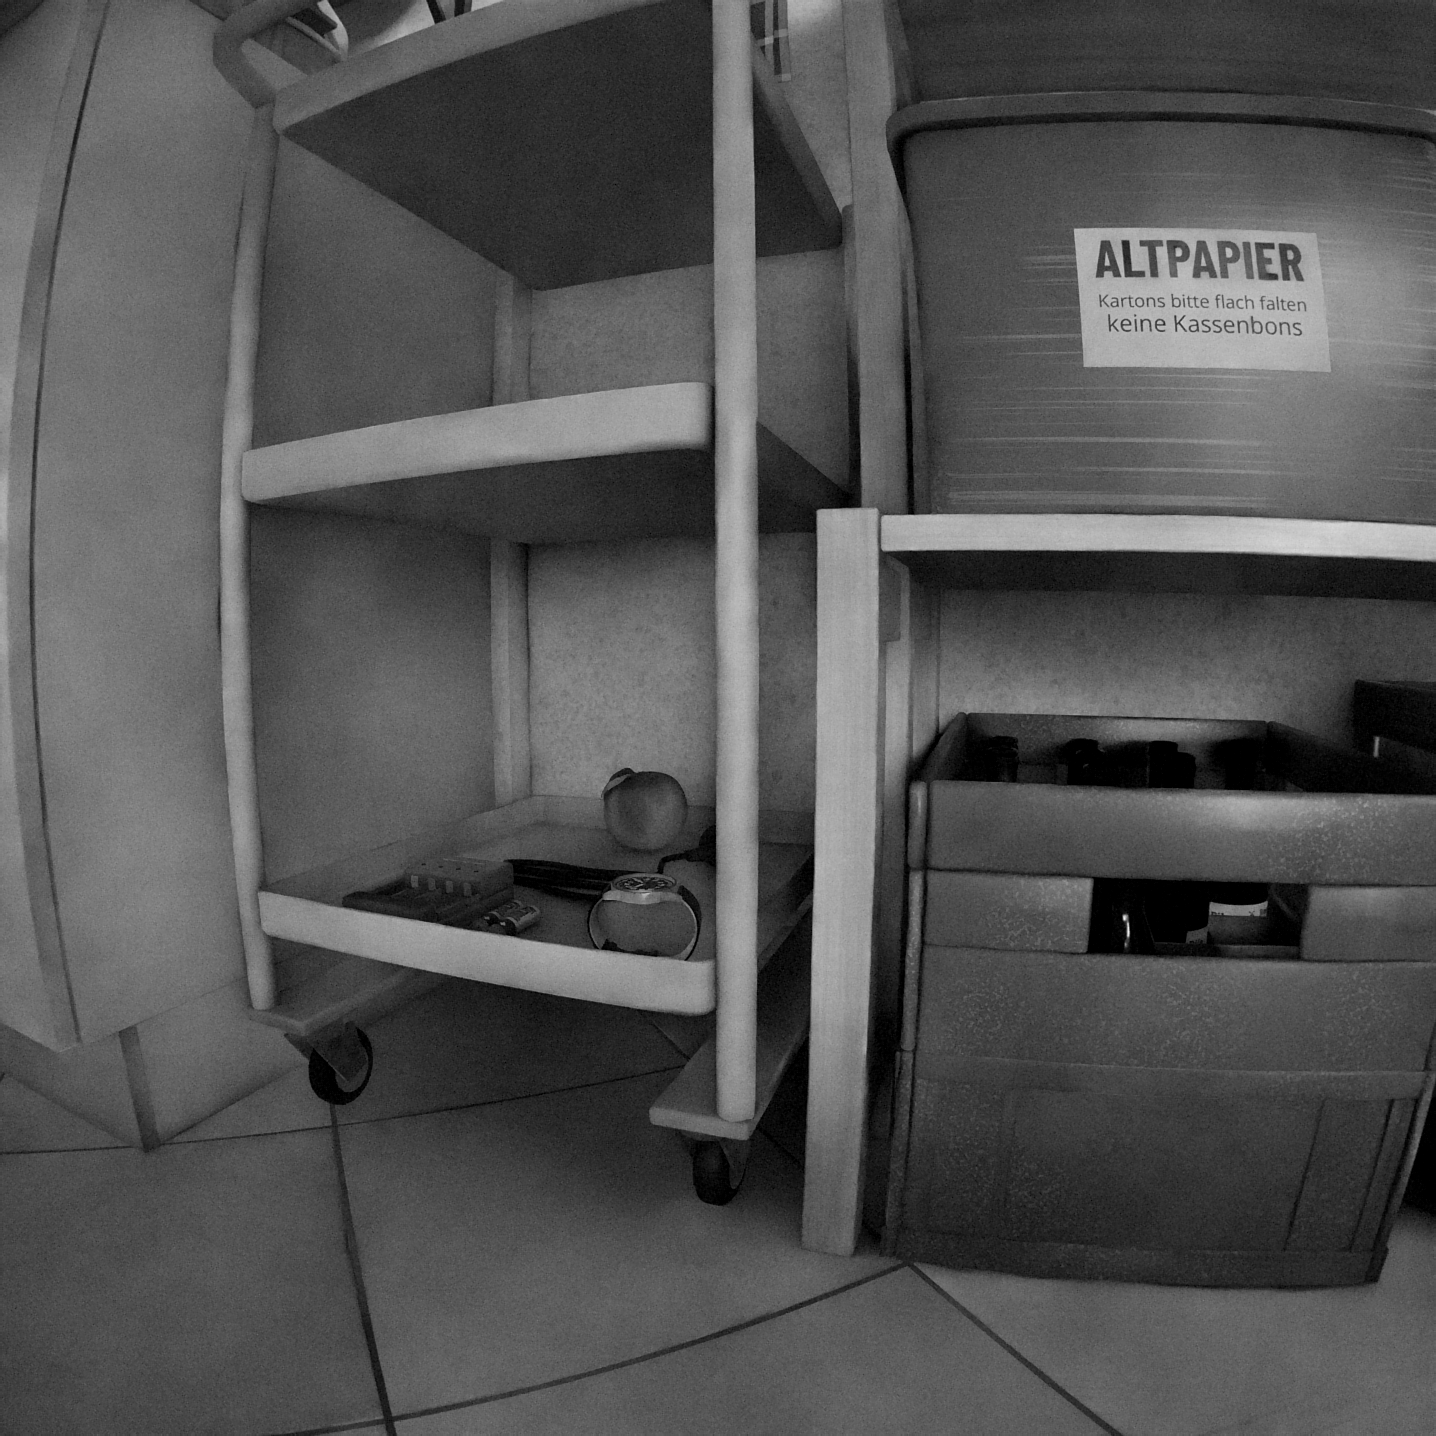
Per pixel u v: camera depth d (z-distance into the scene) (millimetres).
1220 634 738
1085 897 410
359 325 727
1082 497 416
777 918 594
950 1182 443
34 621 459
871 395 559
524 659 927
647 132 577
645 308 892
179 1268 413
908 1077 445
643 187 666
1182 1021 397
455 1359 377
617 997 478
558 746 969
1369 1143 365
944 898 433
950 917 433
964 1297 425
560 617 954
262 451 533
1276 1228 383
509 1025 799
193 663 584
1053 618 789
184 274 538
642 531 819
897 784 577
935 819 430
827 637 443
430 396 837
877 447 561
